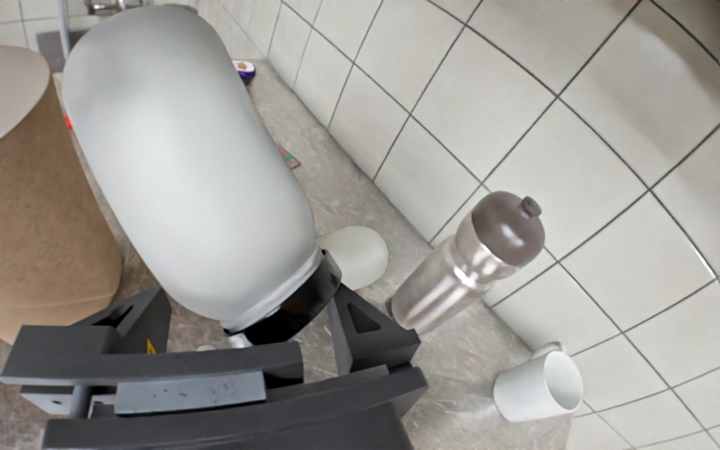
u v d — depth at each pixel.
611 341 0.349
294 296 0.093
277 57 0.529
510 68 0.306
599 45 0.247
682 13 0.189
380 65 0.397
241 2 0.552
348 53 0.421
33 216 0.068
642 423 0.356
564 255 0.350
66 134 0.091
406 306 0.304
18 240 0.059
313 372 0.240
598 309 0.346
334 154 0.474
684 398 0.304
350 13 0.391
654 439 0.351
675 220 0.264
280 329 0.088
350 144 0.488
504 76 0.313
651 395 0.336
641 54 0.227
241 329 0.084
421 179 0.430
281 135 0.427
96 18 0.442
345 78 0.443
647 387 0.335
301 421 0.052
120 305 0.059
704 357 0.275
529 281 0.395
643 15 0.211
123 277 0.173
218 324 0.213
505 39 0.295
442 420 0.274
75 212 0.105
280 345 0.066
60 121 0.083
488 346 0.385
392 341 0.108
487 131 0.349
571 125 0.293
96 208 0.137
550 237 0.352
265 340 0.086
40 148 0.067
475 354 0.363
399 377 0.073
